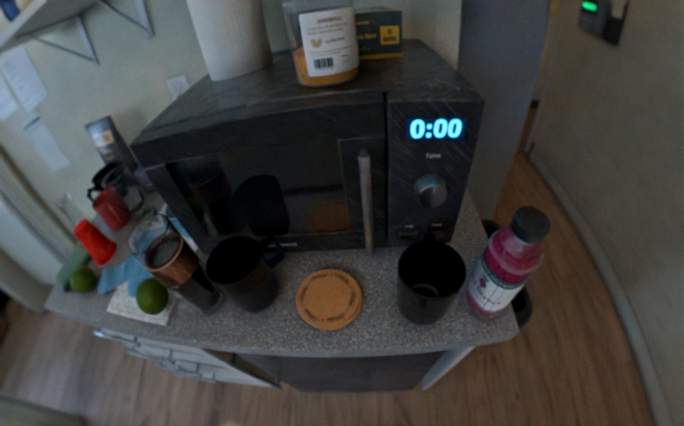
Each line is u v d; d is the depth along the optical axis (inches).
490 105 29.93
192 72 22.48
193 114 11.93
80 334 48.98
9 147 23.79
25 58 15.15
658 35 22.31
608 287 46.31
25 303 48.81
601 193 49.14
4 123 20.37
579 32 43.53
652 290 32.63
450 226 16.08
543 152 73.00
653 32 23.11
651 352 29.96
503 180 39.01
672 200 27.94
